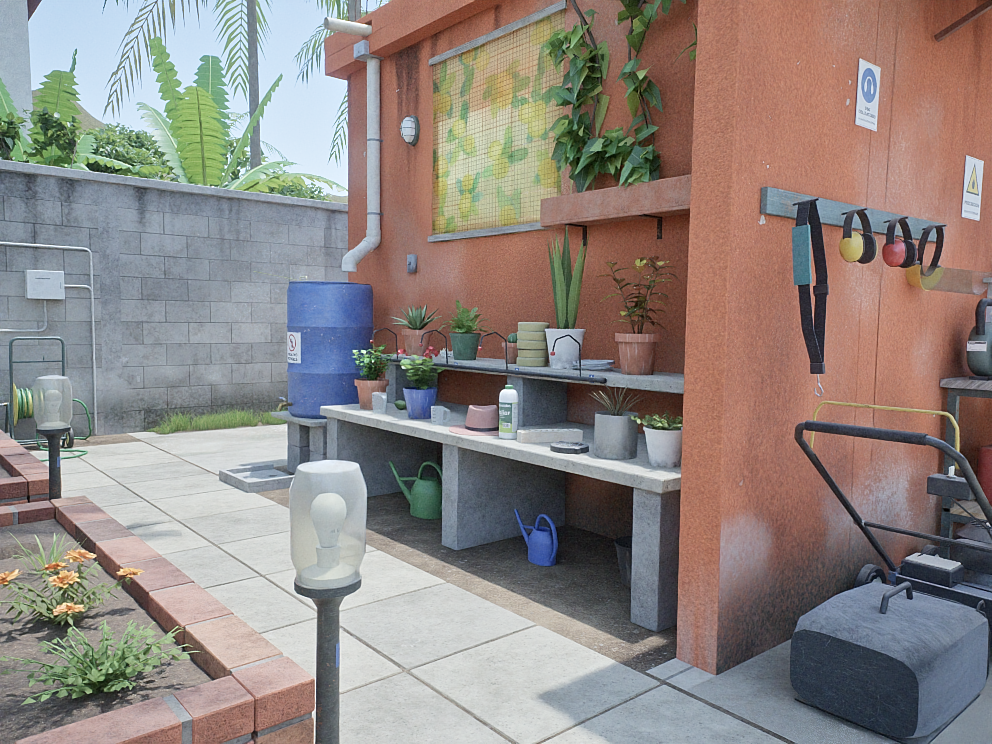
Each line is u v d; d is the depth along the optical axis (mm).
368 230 5288
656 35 3470
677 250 3419
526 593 3012
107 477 5018
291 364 5000
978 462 3425
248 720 1340
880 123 2805
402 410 4350
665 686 2268
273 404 7730
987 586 2703
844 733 2048
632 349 3261
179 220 7036
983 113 3412
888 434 1937
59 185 6415
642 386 3144
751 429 2395
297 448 5171
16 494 3022
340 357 4918
